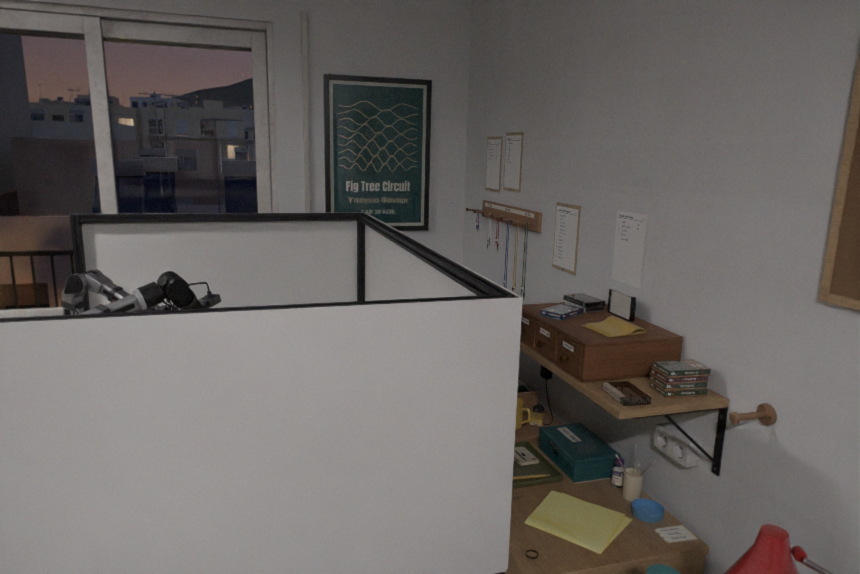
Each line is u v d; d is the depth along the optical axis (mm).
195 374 1068
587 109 2058
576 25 2102
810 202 1290
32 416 1011
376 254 2472
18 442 1013
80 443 1040
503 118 2680
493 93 2769
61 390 1014
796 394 1342
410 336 1163
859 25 1181
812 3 1270
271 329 1088
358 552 1229
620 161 1898
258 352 1090
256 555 1170
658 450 1787
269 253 2607
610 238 1964
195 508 1118
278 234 2601
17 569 1055
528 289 2523
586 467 1864
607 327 1704
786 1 1327
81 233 2387
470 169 3069
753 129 1420
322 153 2913
